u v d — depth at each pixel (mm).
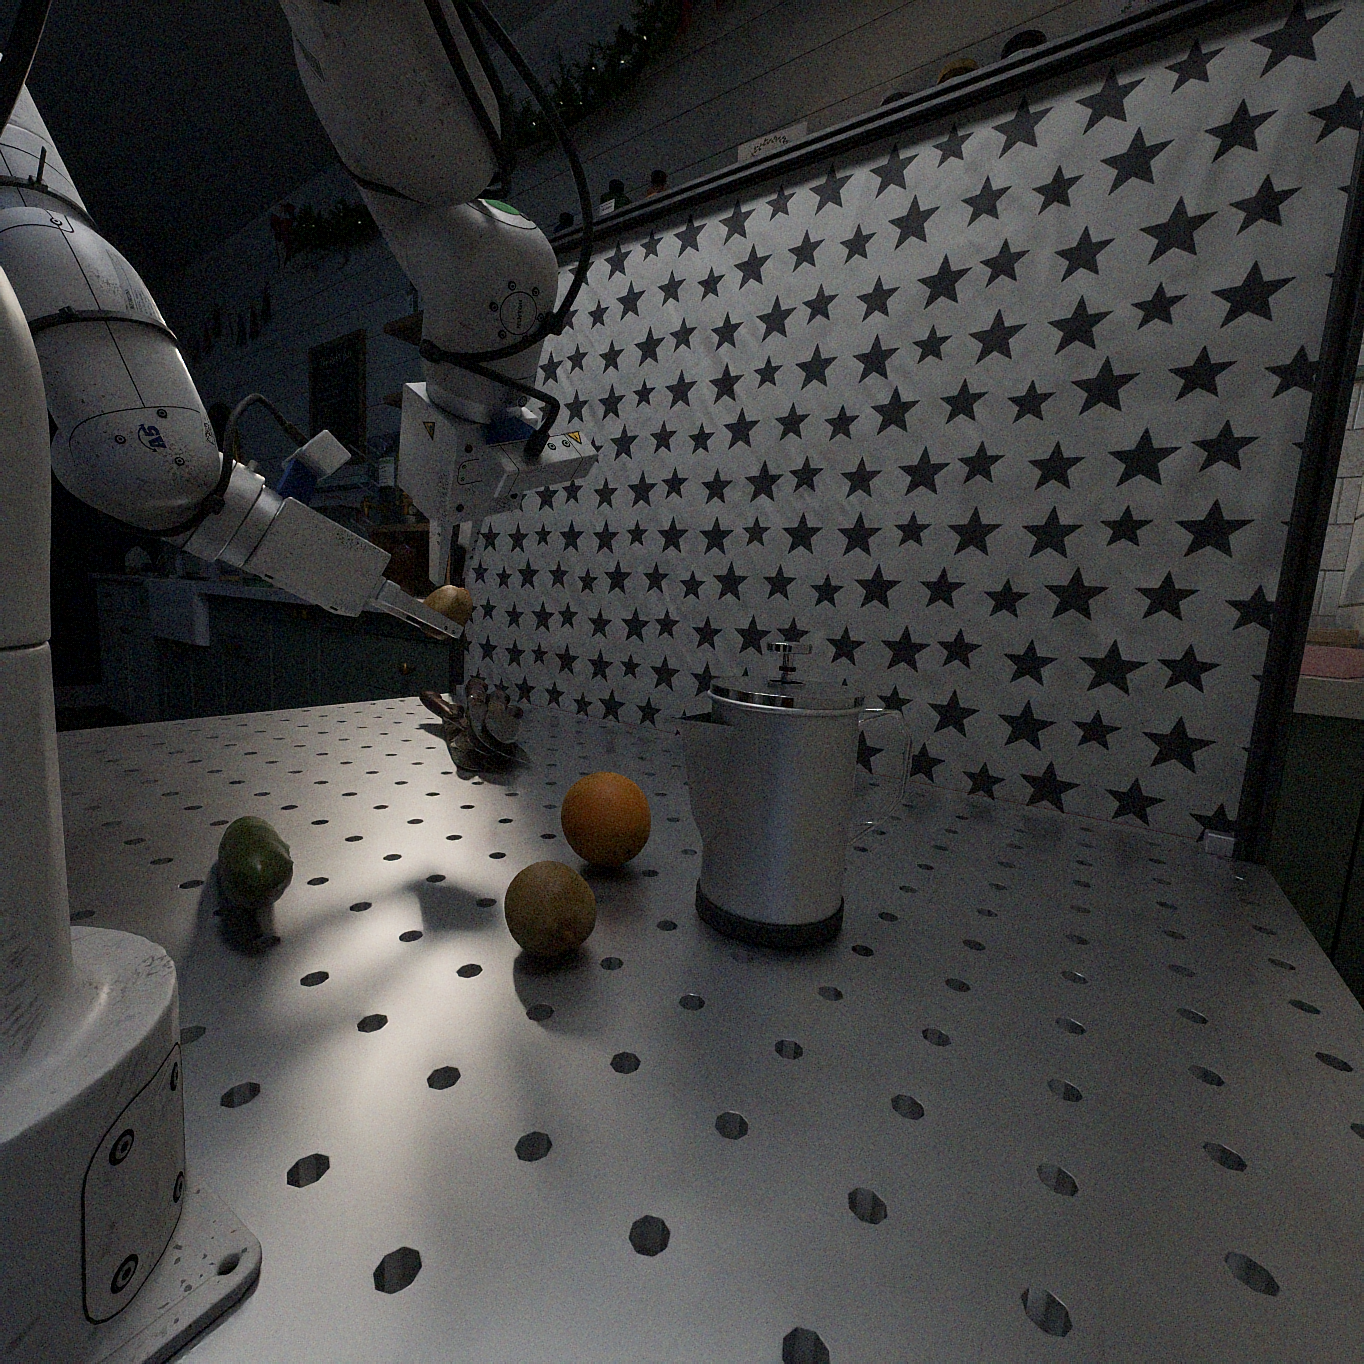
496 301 378
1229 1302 182
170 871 404
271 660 2042
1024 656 640
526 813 551
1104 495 593
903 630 706
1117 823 606
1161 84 549
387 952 330
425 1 254
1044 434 617
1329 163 496
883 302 693
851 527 731
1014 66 596
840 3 1448
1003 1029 298
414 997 295
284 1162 208
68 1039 155
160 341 387
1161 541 572
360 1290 171
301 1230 186
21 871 146
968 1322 173
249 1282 170
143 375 378
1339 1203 216
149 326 380
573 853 471
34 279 347
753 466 796
